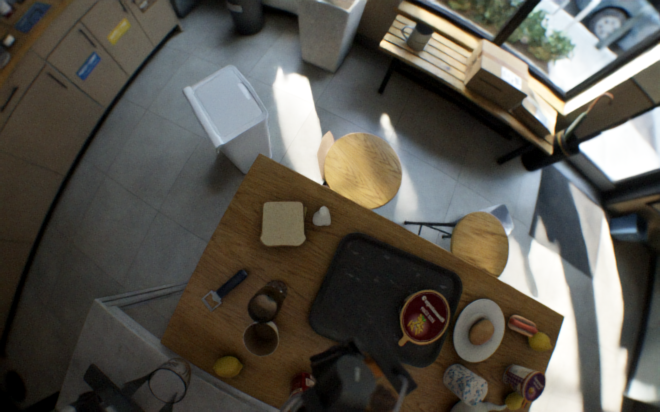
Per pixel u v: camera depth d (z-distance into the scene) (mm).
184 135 1661
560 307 1614
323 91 1797
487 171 1780
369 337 325
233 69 1159
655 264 1716
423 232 1649
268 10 1938
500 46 1411
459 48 1450
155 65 1761
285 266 630
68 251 1431
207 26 1867
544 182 1812
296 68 1823
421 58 1406
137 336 543
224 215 643
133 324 577
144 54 1622
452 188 1726
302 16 1393
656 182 1292
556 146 1457
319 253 642
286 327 601
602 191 1855
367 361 332
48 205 1362
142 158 1607
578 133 1448
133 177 1577
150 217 1536
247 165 1503
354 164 1005
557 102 1423
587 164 1746
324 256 642
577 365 1521
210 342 578
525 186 1789
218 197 1597
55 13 836
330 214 663
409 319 571
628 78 890
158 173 1596
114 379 509
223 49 1823
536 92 1414
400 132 1777
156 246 1505
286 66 1821
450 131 1817
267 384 568
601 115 1200
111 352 525
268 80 1786
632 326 1626
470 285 652
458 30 1452
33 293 1332
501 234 996
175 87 1730
